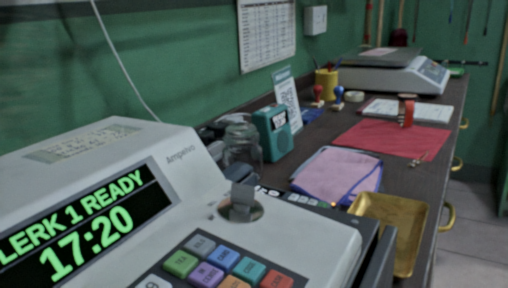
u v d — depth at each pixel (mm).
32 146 350
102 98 623
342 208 589
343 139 859
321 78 1149
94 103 611
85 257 258
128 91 667
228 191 365
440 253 1821
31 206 248
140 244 289
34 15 508
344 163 678
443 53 2318
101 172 294
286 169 728
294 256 292
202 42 826
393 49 1329
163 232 304
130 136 364
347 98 1157
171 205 324
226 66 919
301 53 1303
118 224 284
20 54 499
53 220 253
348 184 624
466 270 1702
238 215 329
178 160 352
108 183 292
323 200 605
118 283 254
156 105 731
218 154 778
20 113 511
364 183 631
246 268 268
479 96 2301
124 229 286
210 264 275
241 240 303
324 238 315
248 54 990
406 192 627
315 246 305
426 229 529
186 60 789
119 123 404
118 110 654
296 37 1248
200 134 755
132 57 665
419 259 472
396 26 2394
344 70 1229
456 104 1076
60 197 264
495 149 2356
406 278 442
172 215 322
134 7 653
